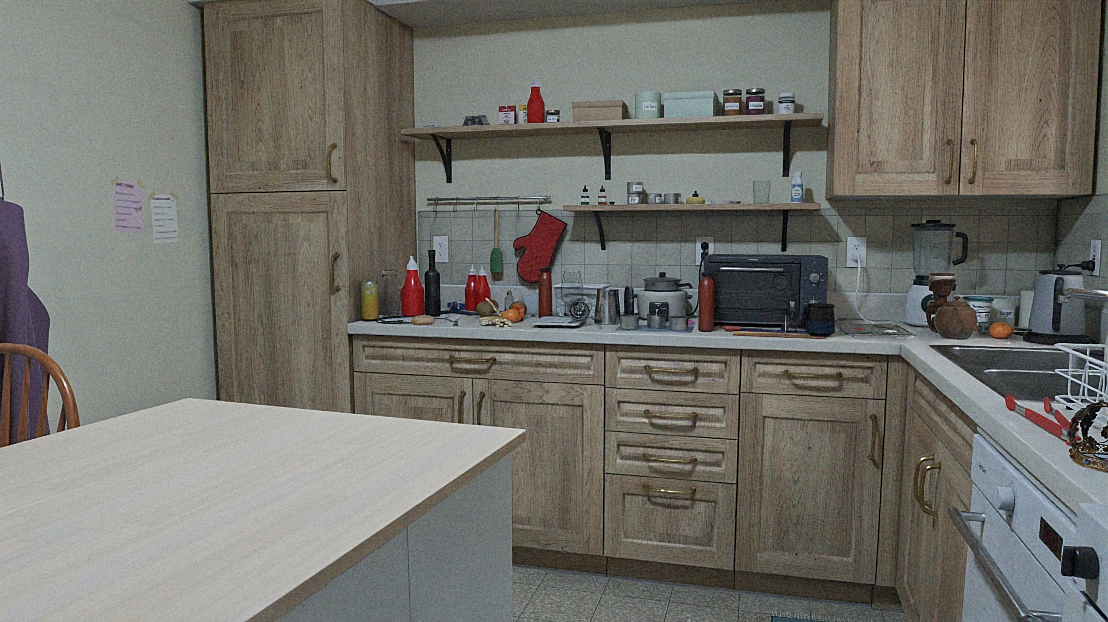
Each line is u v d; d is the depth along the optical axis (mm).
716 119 2760
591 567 2735
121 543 831
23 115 2219
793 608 2489
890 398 2342
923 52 2457
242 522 897
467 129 3019
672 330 2562
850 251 2877
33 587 722
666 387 2528
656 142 3045
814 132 2882
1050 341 2227
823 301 2573
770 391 2439
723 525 2524
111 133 2537
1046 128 2383
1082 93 2344
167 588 726
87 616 669
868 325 2581
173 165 2819
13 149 2193
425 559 1041
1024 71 2383
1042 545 1107
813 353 2391
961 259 2650
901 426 2342
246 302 2936
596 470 2624
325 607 823
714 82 2961
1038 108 2384
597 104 2909
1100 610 864
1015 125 2407
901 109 2493
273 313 2908
